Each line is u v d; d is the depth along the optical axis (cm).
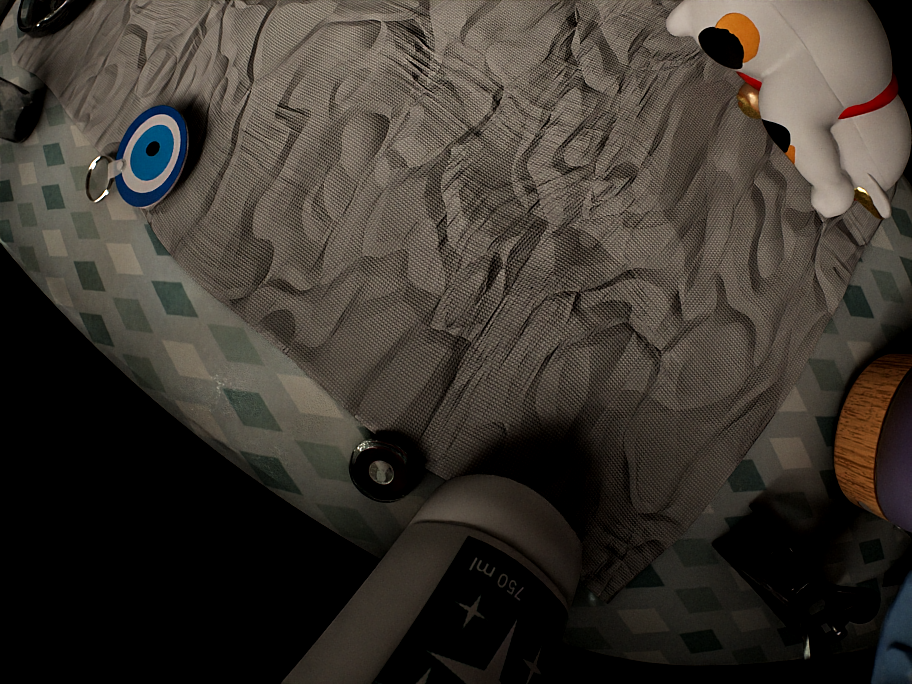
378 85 19.1
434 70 19.0
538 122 18.6
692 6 13.3
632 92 18.4
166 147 18.5
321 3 19.5
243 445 19.2
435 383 18.5
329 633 10.7
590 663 35.2
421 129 18.9
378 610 10.7
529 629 11.0
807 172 13.6
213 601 22.4
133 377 19.7
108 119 20.0
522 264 18.5
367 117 19.1
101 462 26.8
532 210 18.5
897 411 13.1
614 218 18.3
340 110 19.2
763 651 17.2
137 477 28.3
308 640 23.9
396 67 19.1
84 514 21.3
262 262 19.1
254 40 19.6
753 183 17.9
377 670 8.8
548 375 18.3
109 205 20.0
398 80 19.0
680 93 18.2
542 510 13.8
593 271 18.3
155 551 23.1
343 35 19.3
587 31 18.6
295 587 28.4
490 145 18.7
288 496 19.1
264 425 19.1
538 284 18.4
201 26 19.9
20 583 13.7
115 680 13.1
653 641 17.7
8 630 11.1
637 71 18.4
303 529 36.2
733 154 18.0
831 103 11.8
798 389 17.7
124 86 20.1
